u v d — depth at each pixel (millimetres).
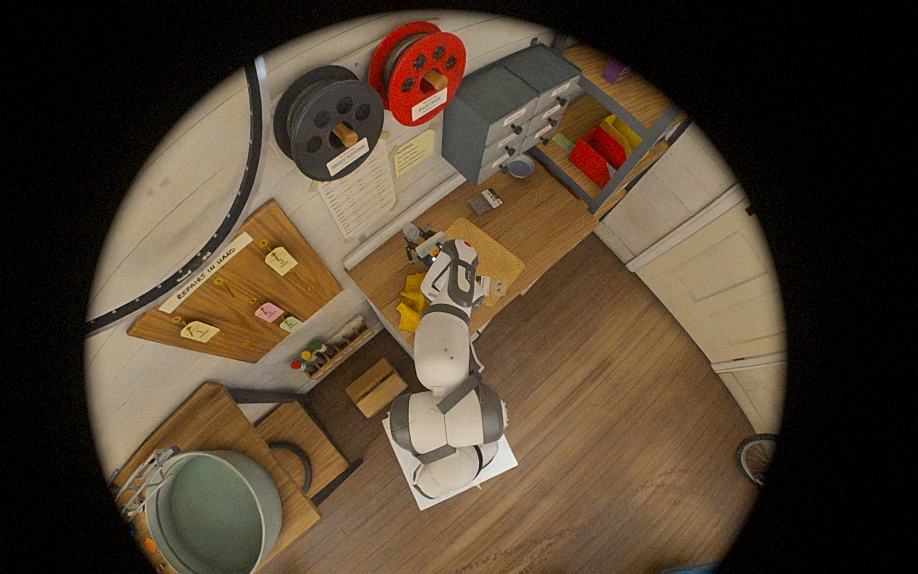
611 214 1872
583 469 1877
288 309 1004
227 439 1016
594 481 1868
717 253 1444
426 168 937
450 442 528
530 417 1915
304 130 447
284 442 1638
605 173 1035
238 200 469
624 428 1914
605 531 1826
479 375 563
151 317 599
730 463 1890
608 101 770
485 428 515
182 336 723
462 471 557
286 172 600
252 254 694
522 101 691
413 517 1823
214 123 409
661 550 1808
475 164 830
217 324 795
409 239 961
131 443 900
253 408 1510
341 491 1836
